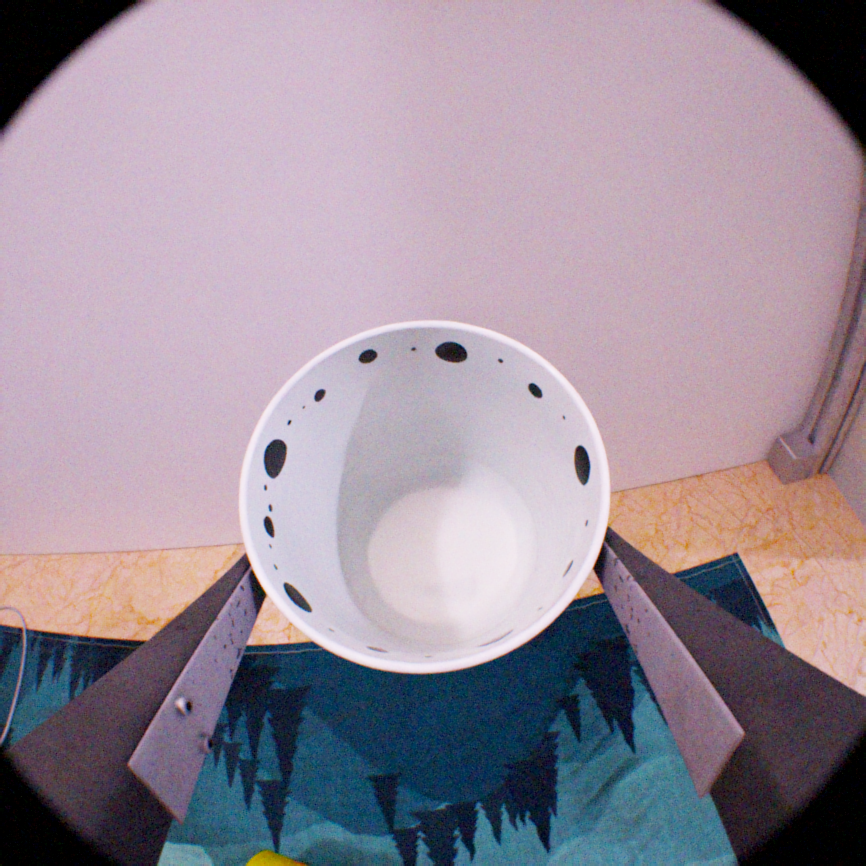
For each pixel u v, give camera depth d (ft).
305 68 0.570
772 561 1.036
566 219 0.797
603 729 0.807
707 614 0.222
